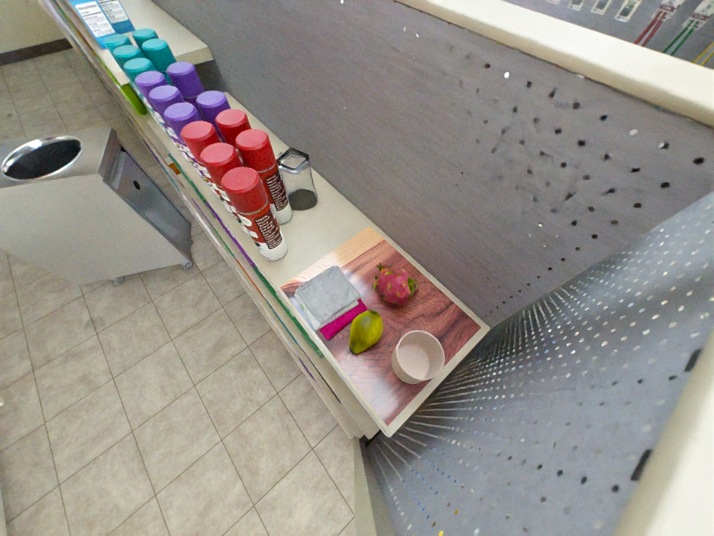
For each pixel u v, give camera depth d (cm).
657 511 7.7
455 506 28.1
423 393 48.1
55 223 115.4
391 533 29.6
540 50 23.9
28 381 137.4
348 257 62.5
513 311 46.5
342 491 116.4
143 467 119.9
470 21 26.8
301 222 67.8
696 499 7.8
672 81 20.2
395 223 60.2
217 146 47.9
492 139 32.1
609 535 14.6
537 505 19.9
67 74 295.9
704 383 9.7
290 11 46.9
